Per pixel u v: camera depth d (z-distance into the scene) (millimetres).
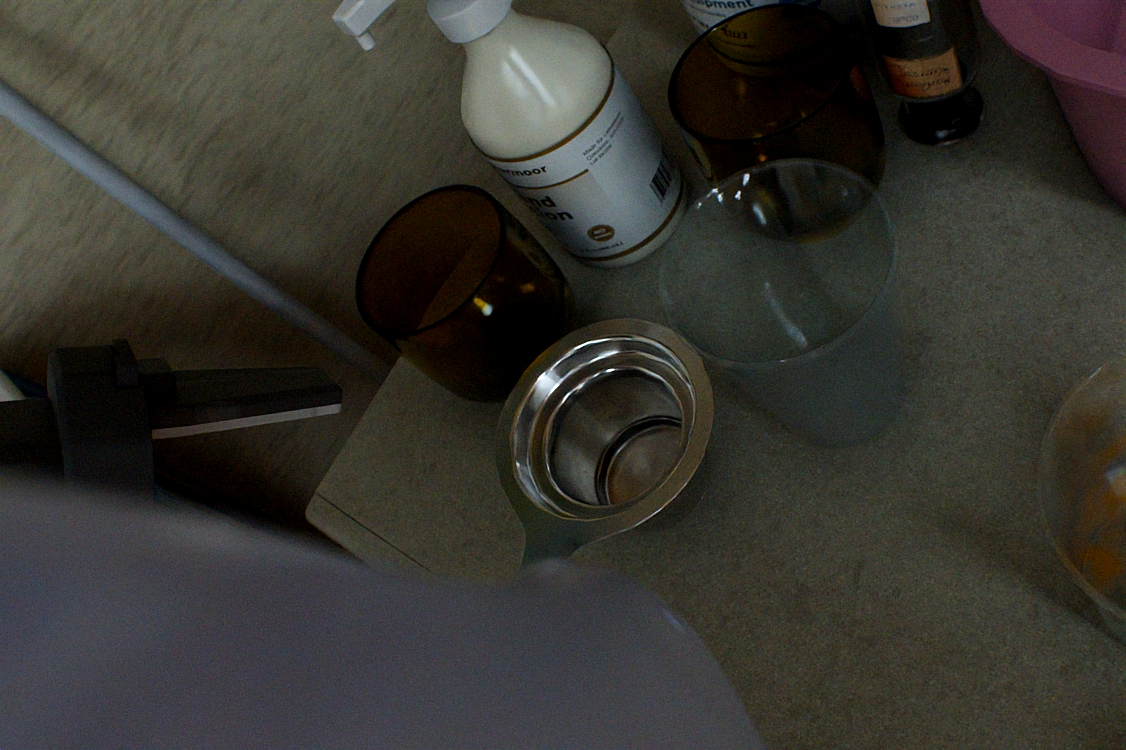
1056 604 296
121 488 236
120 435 233
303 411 276
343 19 317
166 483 863
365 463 476
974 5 429
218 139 920
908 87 370
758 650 339
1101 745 267
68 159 731
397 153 1097
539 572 76
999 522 318
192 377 272
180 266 933
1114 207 349
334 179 1043
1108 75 249
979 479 329
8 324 810
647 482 394
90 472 229
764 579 351
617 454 407
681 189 443
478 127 386
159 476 853
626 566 381
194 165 909
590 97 374
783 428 377
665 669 79
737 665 340
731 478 378
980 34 419
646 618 92
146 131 858
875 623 323
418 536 438
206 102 896
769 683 331
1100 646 282
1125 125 280
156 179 882
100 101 813
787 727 321
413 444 466
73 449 225
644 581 374
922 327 368
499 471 362
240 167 949
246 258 990
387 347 1181
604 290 455
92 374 236
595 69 375
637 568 379
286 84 958
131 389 240
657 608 105
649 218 429
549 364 374
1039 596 300
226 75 902
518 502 351
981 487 327
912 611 319
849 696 316
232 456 1052
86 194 832
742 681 336
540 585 68
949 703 298
